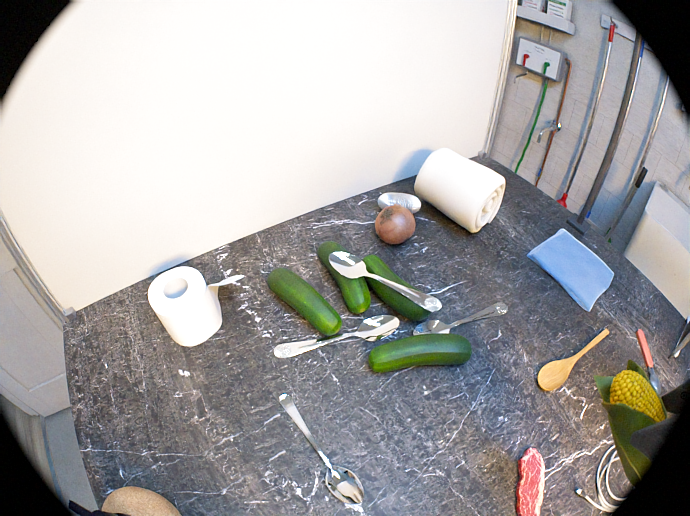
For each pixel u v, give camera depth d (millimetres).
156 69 362
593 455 323
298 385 441
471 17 579
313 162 636
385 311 534
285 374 452
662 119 935
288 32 435
